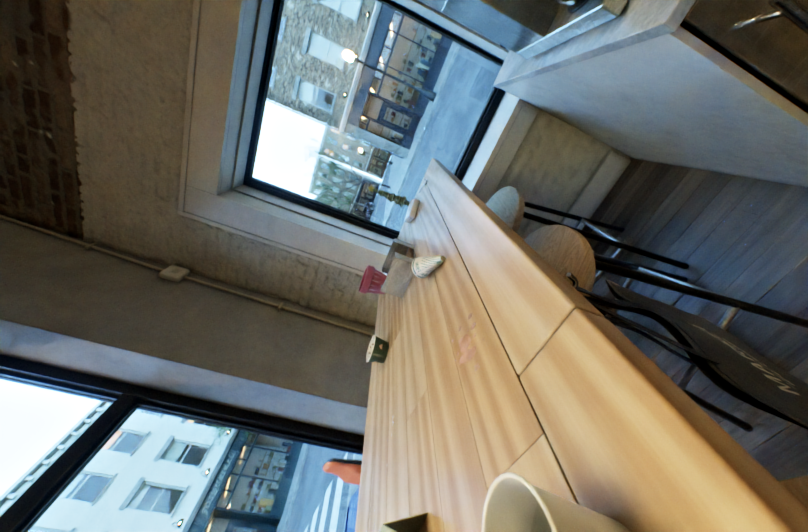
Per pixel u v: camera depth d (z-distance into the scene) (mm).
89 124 1334
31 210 1509
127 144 1380
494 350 369
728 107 619
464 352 441
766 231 887
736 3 467
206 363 1267
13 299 1172
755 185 953
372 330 1895
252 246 1643
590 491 203
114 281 1439
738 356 473
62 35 1185
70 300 1265
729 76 519
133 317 1315
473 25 886
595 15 587
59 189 1464
